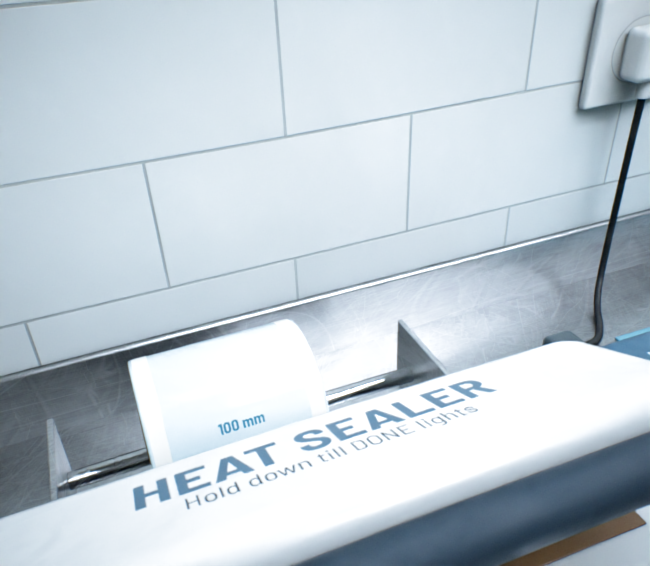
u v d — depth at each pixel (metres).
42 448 0.488
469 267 0.577
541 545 0.213
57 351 0.474
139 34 0.389
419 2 0.444
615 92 0.533
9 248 0.424
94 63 0.388
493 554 0.205
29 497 0.450
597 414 0.250
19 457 0.482
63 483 0.386
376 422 0.270
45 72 0.381
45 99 0.388
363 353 0.562
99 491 0.260
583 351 0.307
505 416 0.254
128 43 0.390
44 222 0.424
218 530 0.215
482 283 0.593
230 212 0.469
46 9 0.366
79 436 0.496
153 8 0.385
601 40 0.503
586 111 0.544
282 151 0.460
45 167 0.407
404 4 0.440
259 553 0.210
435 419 0.263
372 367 0.545
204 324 0.508
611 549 0.318
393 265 0.551
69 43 0.378
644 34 0.492
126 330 0.486
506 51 0.488
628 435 0.250
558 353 0.311
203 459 0.269
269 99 0.438
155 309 0.486
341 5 0.425
